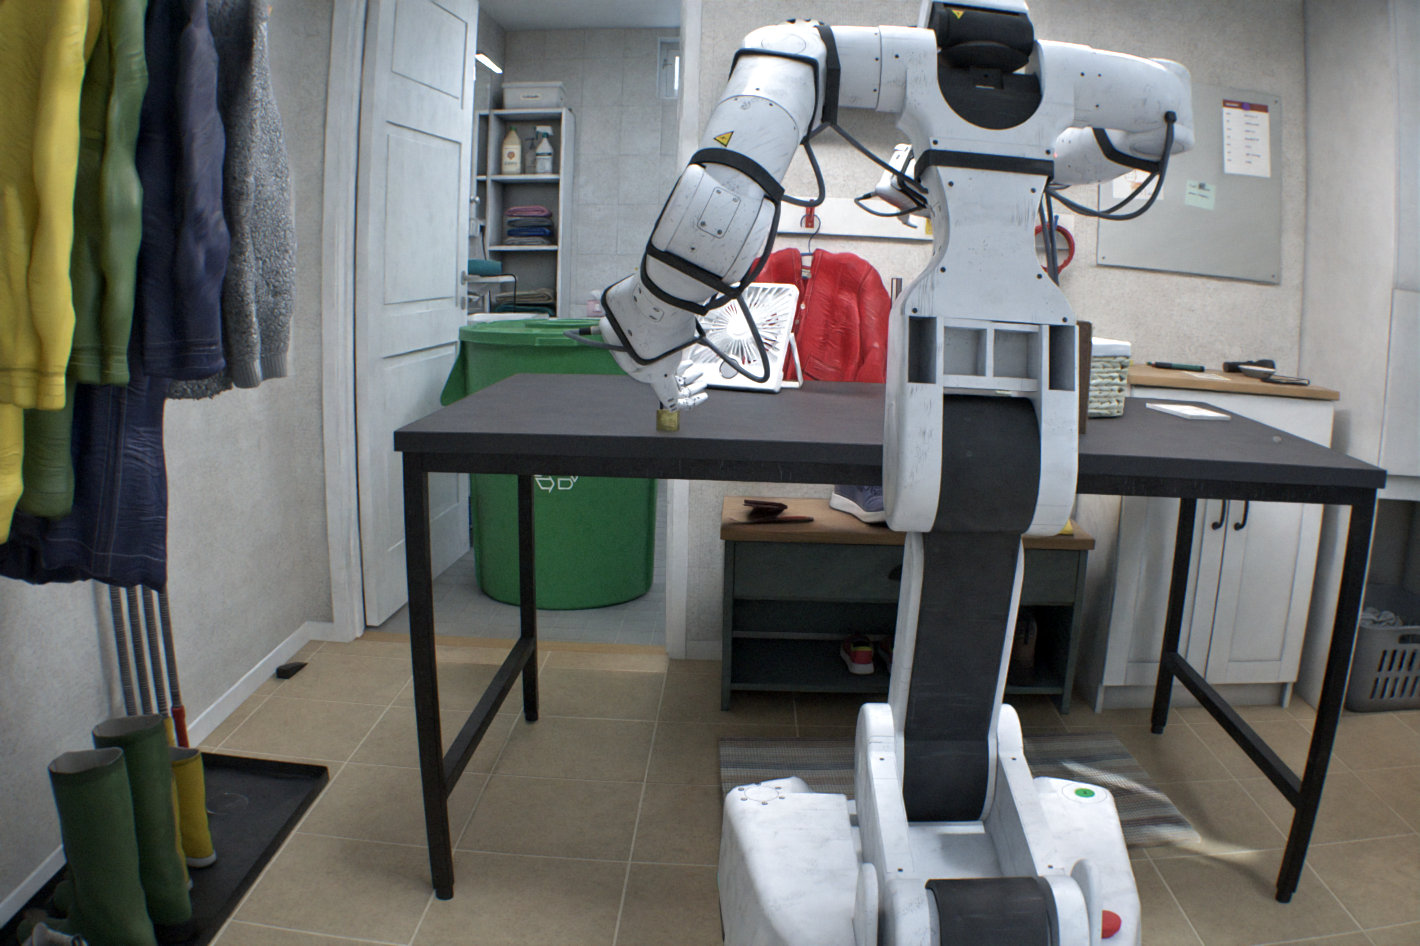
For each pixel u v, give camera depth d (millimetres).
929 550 1243
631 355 1288
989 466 1162
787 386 2282
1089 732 2568
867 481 1626
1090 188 2771
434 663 1725
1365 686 2623
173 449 2202
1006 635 1297
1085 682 2805
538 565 3391
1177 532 2487
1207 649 2652
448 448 1617
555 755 2416
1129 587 2615
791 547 2610
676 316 1167
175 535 2225
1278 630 2649
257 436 2665
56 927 1425
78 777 1324
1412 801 2128
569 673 2914
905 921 1028
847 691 2696
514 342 3200
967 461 1162
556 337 3182
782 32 1142
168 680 2118
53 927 1428
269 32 2456
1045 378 1161
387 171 3022
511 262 5372
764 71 1068
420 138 3264
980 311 1173
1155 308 2840
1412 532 2938
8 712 1560
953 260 1167
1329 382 2675
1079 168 1347
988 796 1346
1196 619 2634
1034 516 1186
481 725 2042
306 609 3038
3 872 1494
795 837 1349
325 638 3047
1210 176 2742
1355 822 2060
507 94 4949
